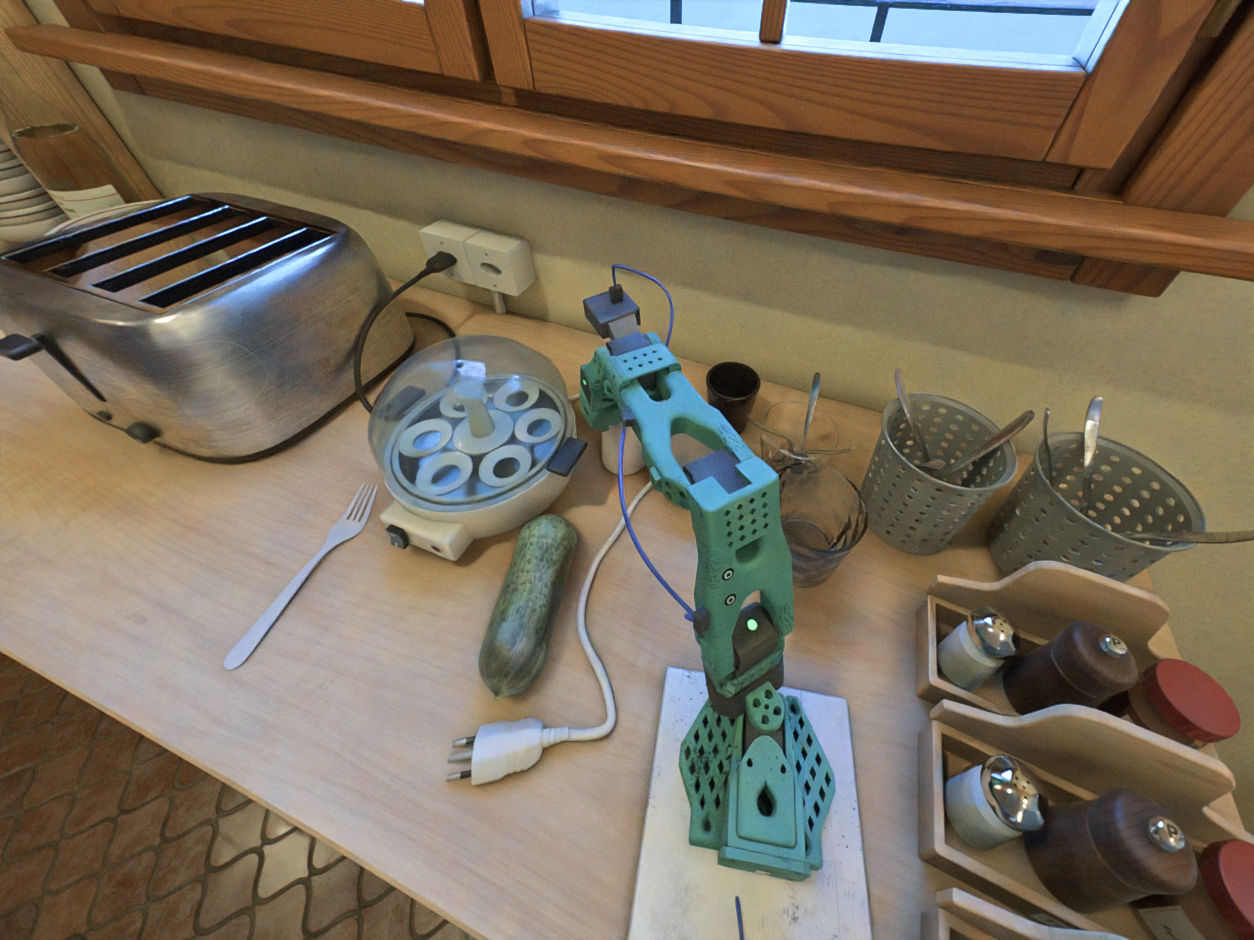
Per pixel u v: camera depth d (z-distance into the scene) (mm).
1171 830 279
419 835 354
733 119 474
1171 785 318
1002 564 506
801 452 529
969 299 538
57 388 652
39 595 466
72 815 1011
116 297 491
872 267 553
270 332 536
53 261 532
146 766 1067
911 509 473
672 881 333
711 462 304
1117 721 307
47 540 504
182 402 509
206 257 551
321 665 428
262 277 530
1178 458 568
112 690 414
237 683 418
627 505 546
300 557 495
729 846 296
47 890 936
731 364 617
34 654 431
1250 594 646
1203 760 295
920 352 597
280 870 961
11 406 628
